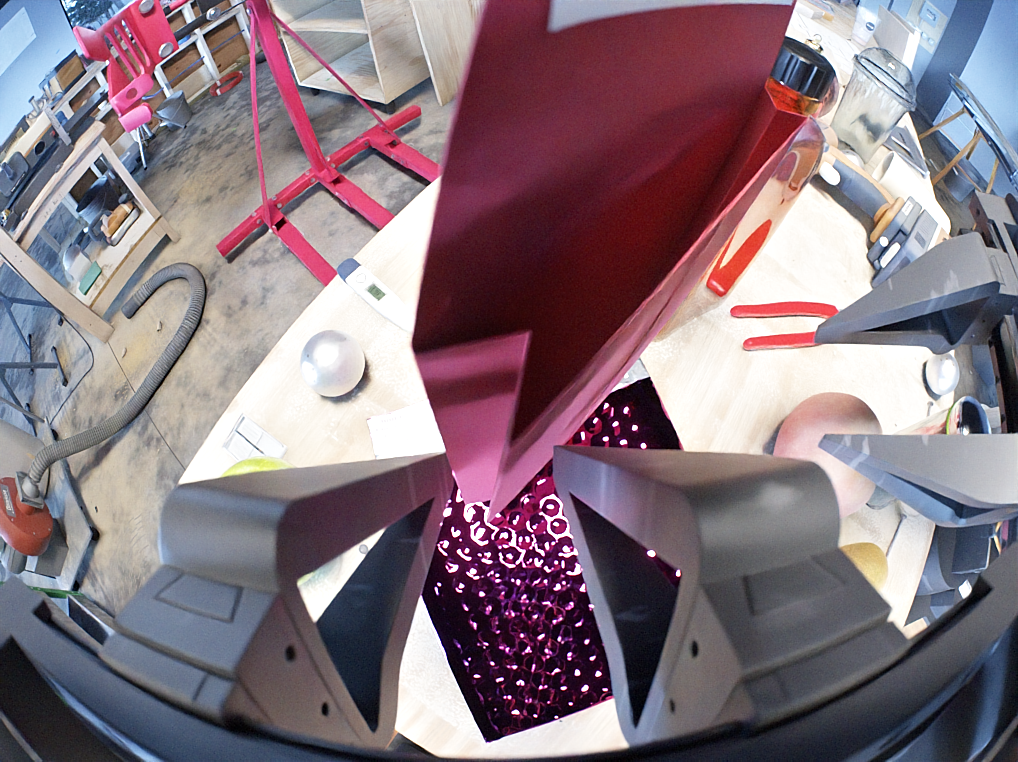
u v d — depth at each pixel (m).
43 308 1.517
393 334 0.294
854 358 0.286
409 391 0.279
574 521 0.093
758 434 0.266
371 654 0.061
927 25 1.820
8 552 0.613
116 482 1.163
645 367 0.278
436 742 0.198
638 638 0.062
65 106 0.889
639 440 0.257
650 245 0.110
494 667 0.210
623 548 0.081
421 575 0.085
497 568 0.230
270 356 0.289
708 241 0.065
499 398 0.066
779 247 0.325
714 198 0.116
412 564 0.080
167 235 1.598
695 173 0.090
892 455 0.082
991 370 1.196
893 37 0.583
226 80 2.224
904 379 0.279
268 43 0.882
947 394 0.272
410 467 0.082
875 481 0.097
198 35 1.725
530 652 0.213
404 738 0.916
